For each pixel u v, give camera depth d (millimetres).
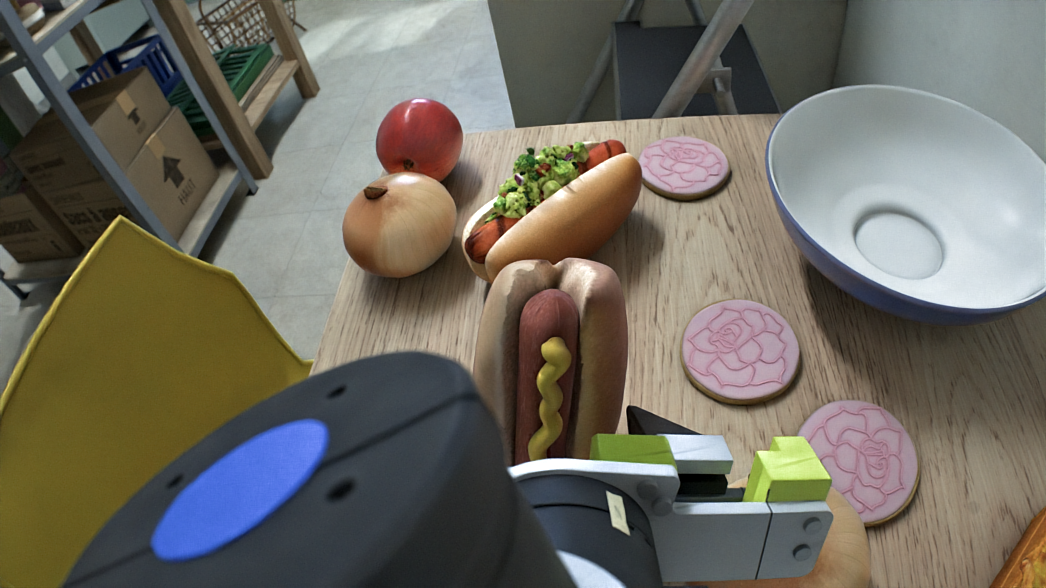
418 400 59
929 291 336
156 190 1471
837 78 899
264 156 1865
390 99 2070
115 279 478
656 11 860
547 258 378
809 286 381
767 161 357
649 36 785
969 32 484
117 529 59
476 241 376
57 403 410
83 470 420
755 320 362
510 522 55
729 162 473
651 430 212
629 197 407
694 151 476
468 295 426
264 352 658
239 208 1811
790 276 389
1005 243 332
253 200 1824
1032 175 326
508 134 546
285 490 51
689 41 762
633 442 163
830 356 344
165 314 532
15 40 921
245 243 1686
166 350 532
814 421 312
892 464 285
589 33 903
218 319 598
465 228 399
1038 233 312
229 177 1728
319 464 54
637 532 138
